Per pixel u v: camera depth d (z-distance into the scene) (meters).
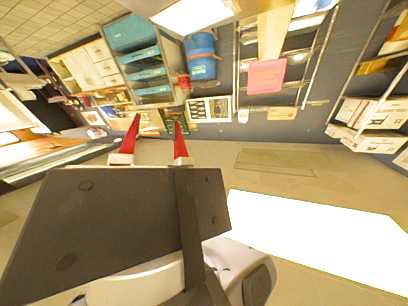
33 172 2.122
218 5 0.468
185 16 0.512
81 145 3.305
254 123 2.308
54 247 0.054
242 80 1.943
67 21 1.549
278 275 0.693
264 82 0.913
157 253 0.070
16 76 1.274
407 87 1.351
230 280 0.075
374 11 1.227
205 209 0.096
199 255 0.071
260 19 0.728
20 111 1.300
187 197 0.088
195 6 0.461
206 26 0.609
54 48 2.174
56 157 2.629
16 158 3.498
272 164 1.700
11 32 1.643
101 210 0.066
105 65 2.076
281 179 1.419
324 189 1.225
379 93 1.539
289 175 1.470
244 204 1.141
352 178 1.326
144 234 0.071
